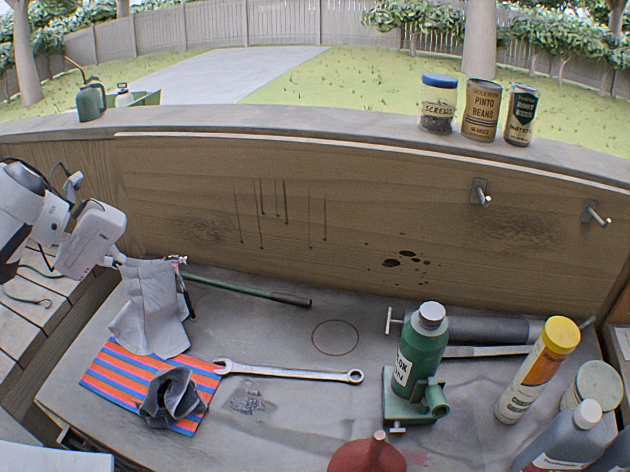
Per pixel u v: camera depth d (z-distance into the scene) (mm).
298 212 766
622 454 329
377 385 652
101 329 733
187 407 560
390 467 461
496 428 554
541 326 673
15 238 385
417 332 508
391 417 566
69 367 634
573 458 357
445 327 512
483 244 702
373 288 835
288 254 837
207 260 916
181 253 927
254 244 845
